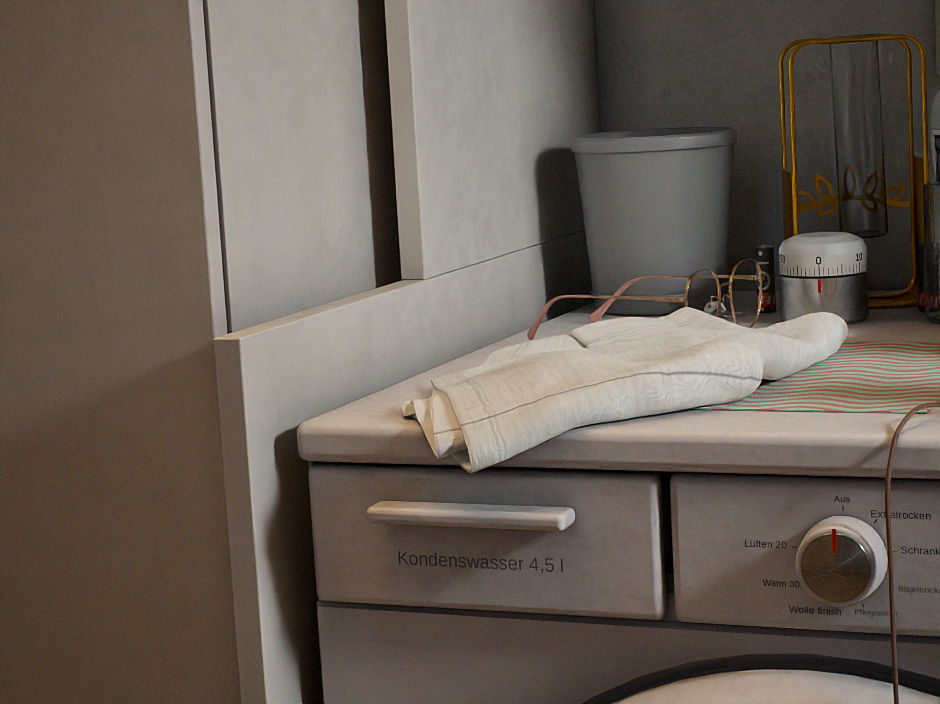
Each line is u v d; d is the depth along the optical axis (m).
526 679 1.182
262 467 1.198
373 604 1.217
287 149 1.309
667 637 1.145
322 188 1.355
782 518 1.100
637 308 1.564
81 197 1.251
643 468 1.123
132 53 1.221
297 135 1.322
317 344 1.261
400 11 1.384
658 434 1.116
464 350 1.473
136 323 1.250
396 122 1.398
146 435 1.260
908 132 1.644
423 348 1.407
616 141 1.536
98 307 1.259
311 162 1.340
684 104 1.711
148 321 1.247
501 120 1.536
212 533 1.253
